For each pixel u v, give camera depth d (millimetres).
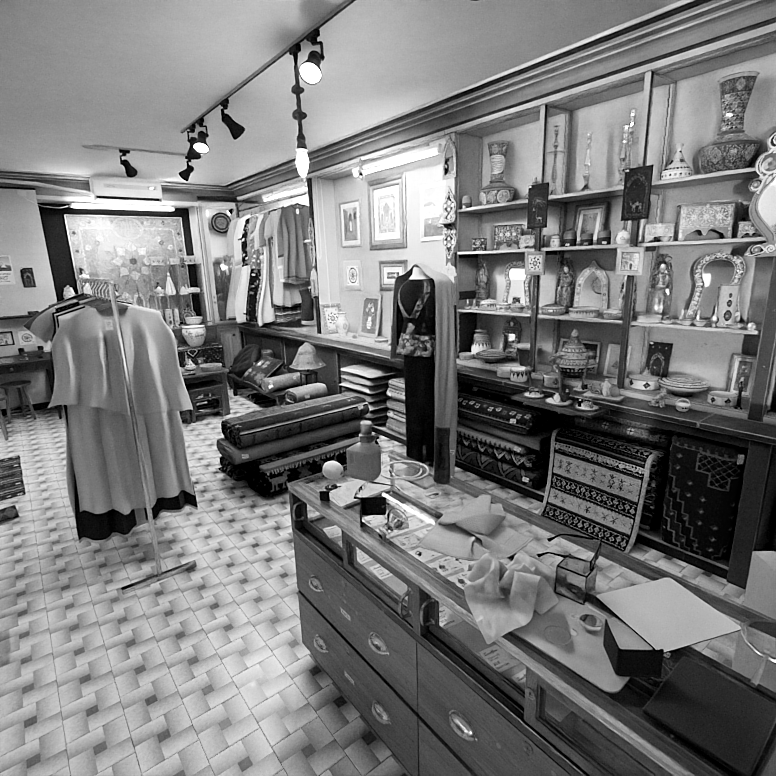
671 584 1284
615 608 1198
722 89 2478
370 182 5114
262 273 6415
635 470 2857
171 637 2339
